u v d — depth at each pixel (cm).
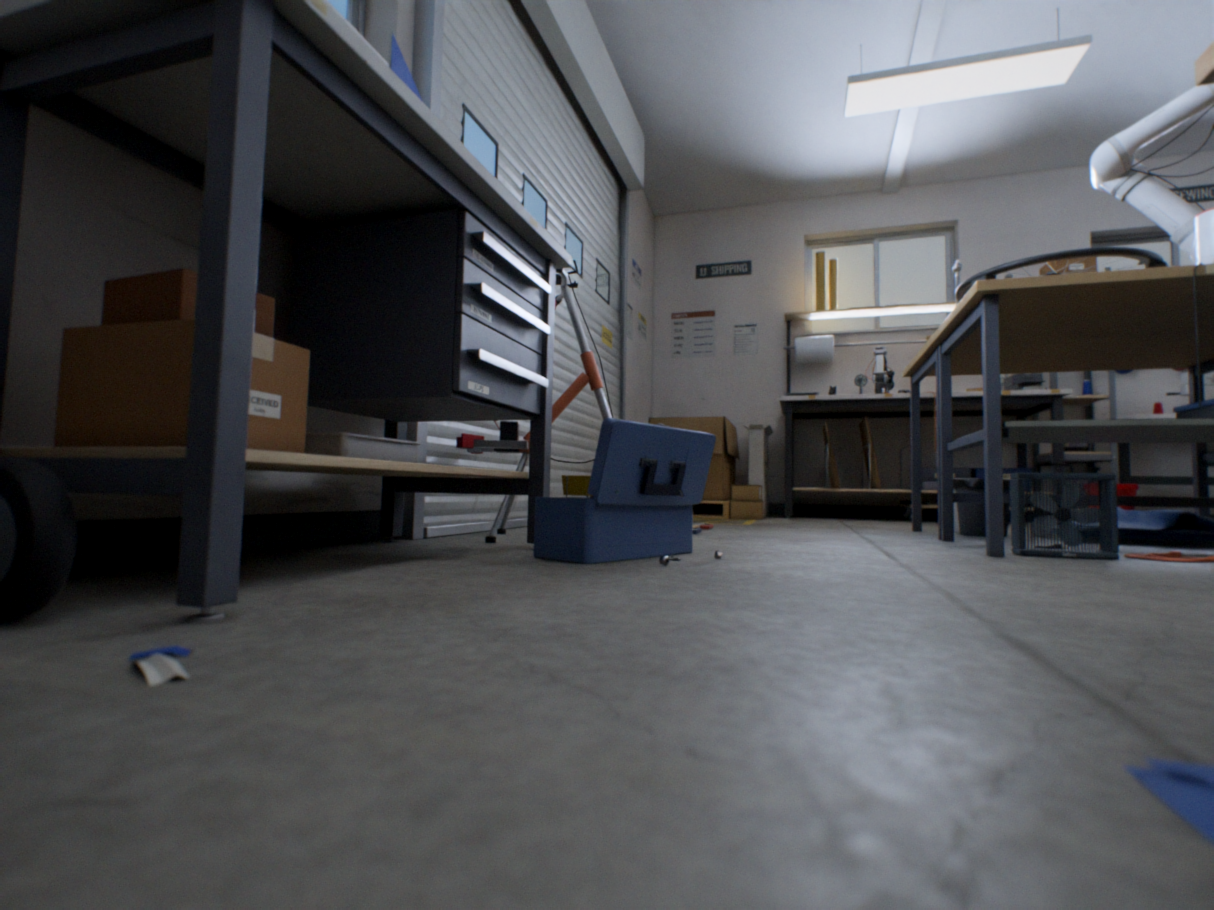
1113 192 218.1
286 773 38.4
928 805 36.0
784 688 57.2
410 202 150.9
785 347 525.3
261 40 86.4
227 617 82.4
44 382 114.1
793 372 538.1
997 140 461.1
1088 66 391.5
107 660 61.6
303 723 46.4
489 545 193.9
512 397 164.8
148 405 96.2
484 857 30.1
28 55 98.0
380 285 147.3
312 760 40.2
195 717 47.2
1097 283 185.0
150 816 33.1
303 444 113.8
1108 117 432.5
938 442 263.2
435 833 32.1
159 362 96.2
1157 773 40.4
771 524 365.1
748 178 522.6
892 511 506.4
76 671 57.9
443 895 27.2
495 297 148.4
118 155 126.5
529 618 85.8
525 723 47.3
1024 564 170.3
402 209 154.8
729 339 556.9
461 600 98.4
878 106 389.6
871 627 84.5
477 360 147.0
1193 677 63.6
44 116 114.1
